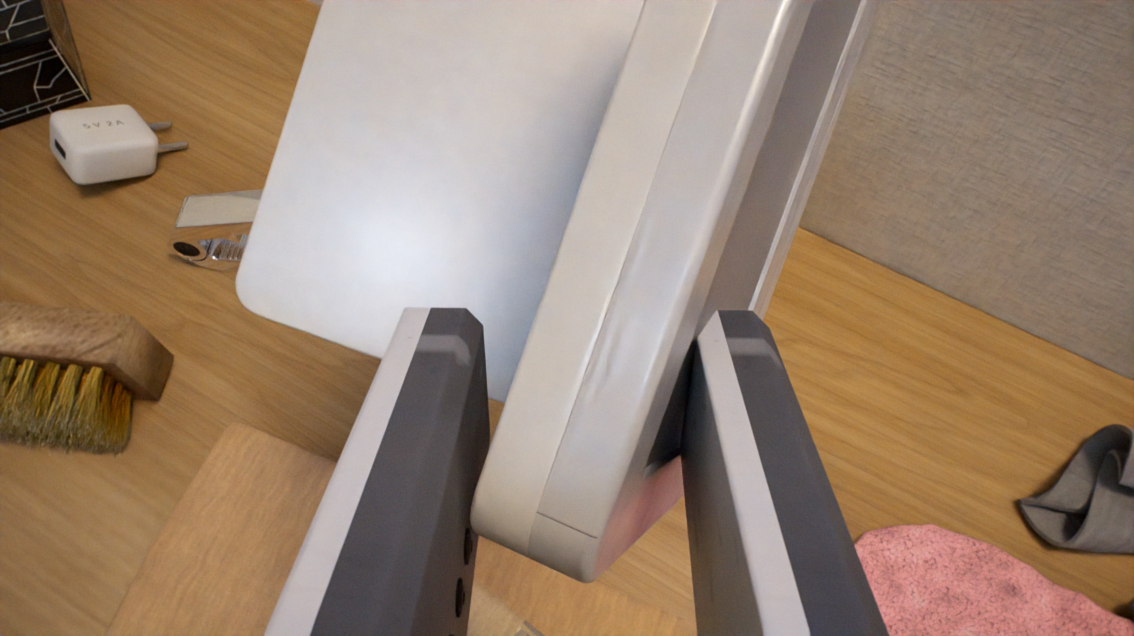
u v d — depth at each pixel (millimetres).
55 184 489
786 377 93
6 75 484
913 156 395
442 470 79
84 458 410
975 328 435
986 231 405
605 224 83
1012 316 436
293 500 377
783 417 83
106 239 470
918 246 435
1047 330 431
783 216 132
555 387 84
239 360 434
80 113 468
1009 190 381
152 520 395
